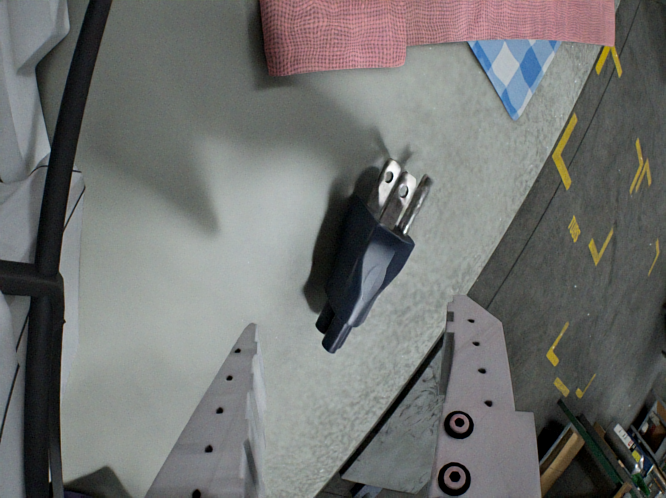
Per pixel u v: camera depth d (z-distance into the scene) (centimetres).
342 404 18.6
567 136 136.0
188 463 6.2
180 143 11.5
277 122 12.3
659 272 240.3
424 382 147.7
